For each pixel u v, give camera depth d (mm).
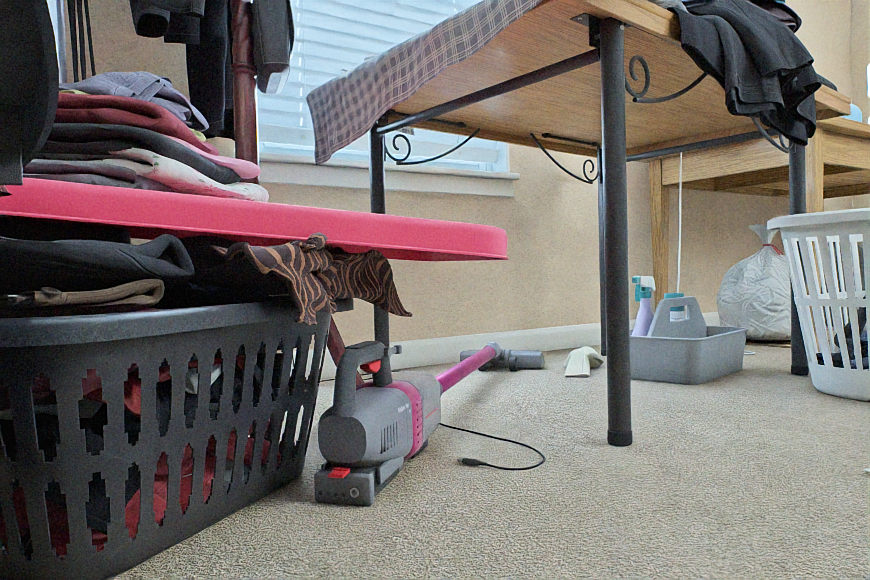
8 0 189
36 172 733
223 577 602
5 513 572
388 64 1201
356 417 784
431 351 1993
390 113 1564
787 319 2180
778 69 1148
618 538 664
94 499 626
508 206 2176
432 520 728
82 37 1264
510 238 2182
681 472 873
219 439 709
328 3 1840
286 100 1775
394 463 849
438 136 2061
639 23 1003
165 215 712
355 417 784
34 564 575
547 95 1484
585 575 586
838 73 3447
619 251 1001
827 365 1335
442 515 742
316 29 1820
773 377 1595
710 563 602
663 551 631
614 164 998
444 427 1170
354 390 795
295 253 706
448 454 993
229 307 662
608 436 1024
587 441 1046
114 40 1505
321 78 1835
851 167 2118
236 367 819
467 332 2084
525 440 1063
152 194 709
